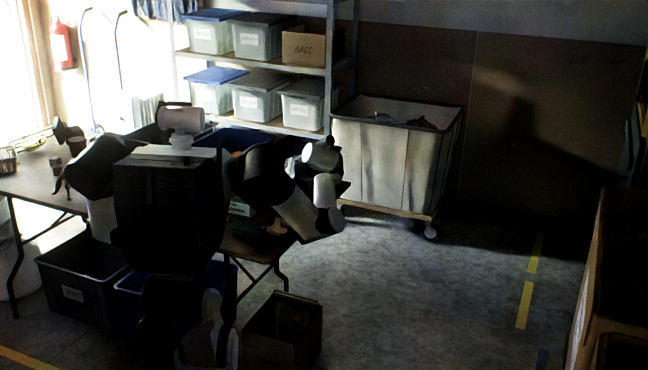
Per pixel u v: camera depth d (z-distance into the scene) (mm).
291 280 3364
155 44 4735
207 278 3034
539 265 3562
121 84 4763
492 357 2814
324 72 3731
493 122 3859
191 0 4384
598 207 2378
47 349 2806
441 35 3794
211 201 1528
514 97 3749
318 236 1720
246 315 3068
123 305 2786
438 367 2745
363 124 3601
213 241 1559
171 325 1477
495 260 3604
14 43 5372
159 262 1502
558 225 3928
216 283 3023
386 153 3618
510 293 3293
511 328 3014
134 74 4933
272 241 2225
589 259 2422
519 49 3635
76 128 3048
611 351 1612
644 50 3365
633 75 3433
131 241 1479
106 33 4897
